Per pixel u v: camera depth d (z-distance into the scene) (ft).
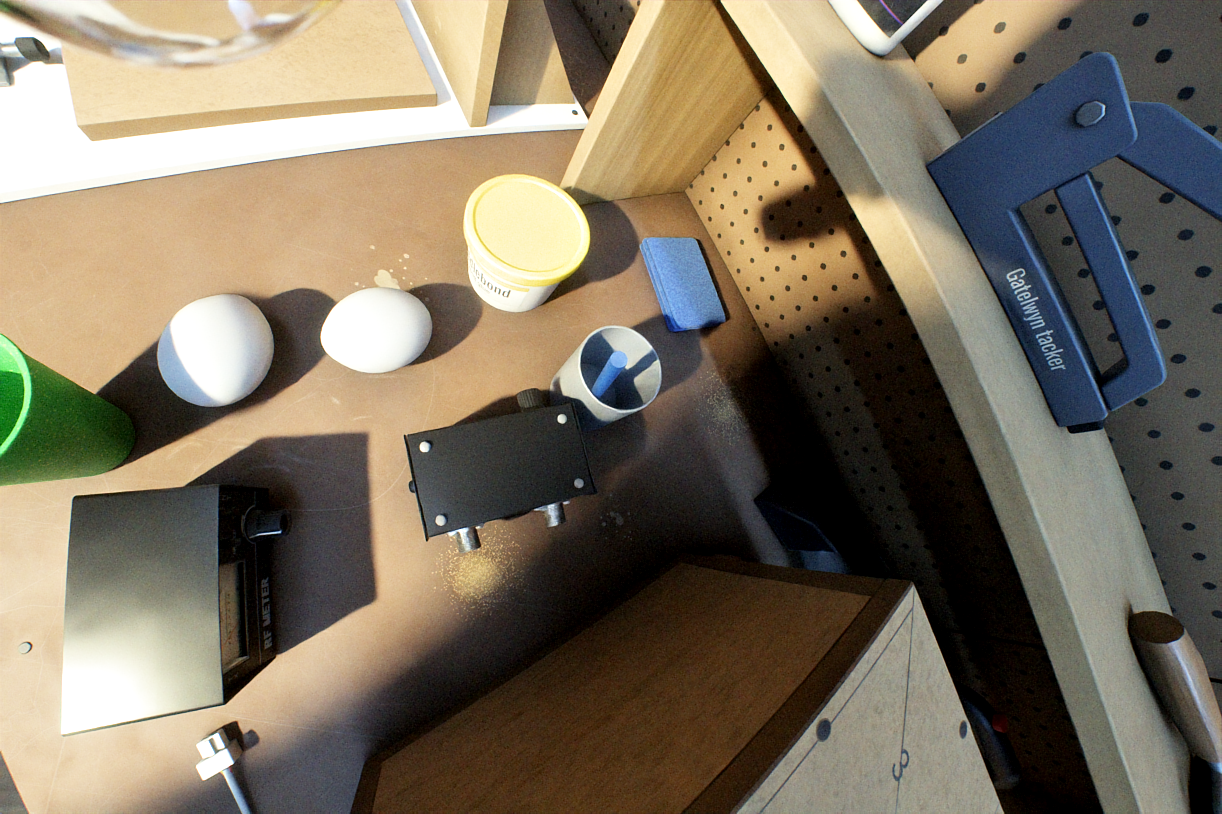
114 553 0.521
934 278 0.536
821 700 0.475
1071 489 0.606
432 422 1.023
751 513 1.378
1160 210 0.626
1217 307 0.606
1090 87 0.444
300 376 0.910
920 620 0.585
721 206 1.521
